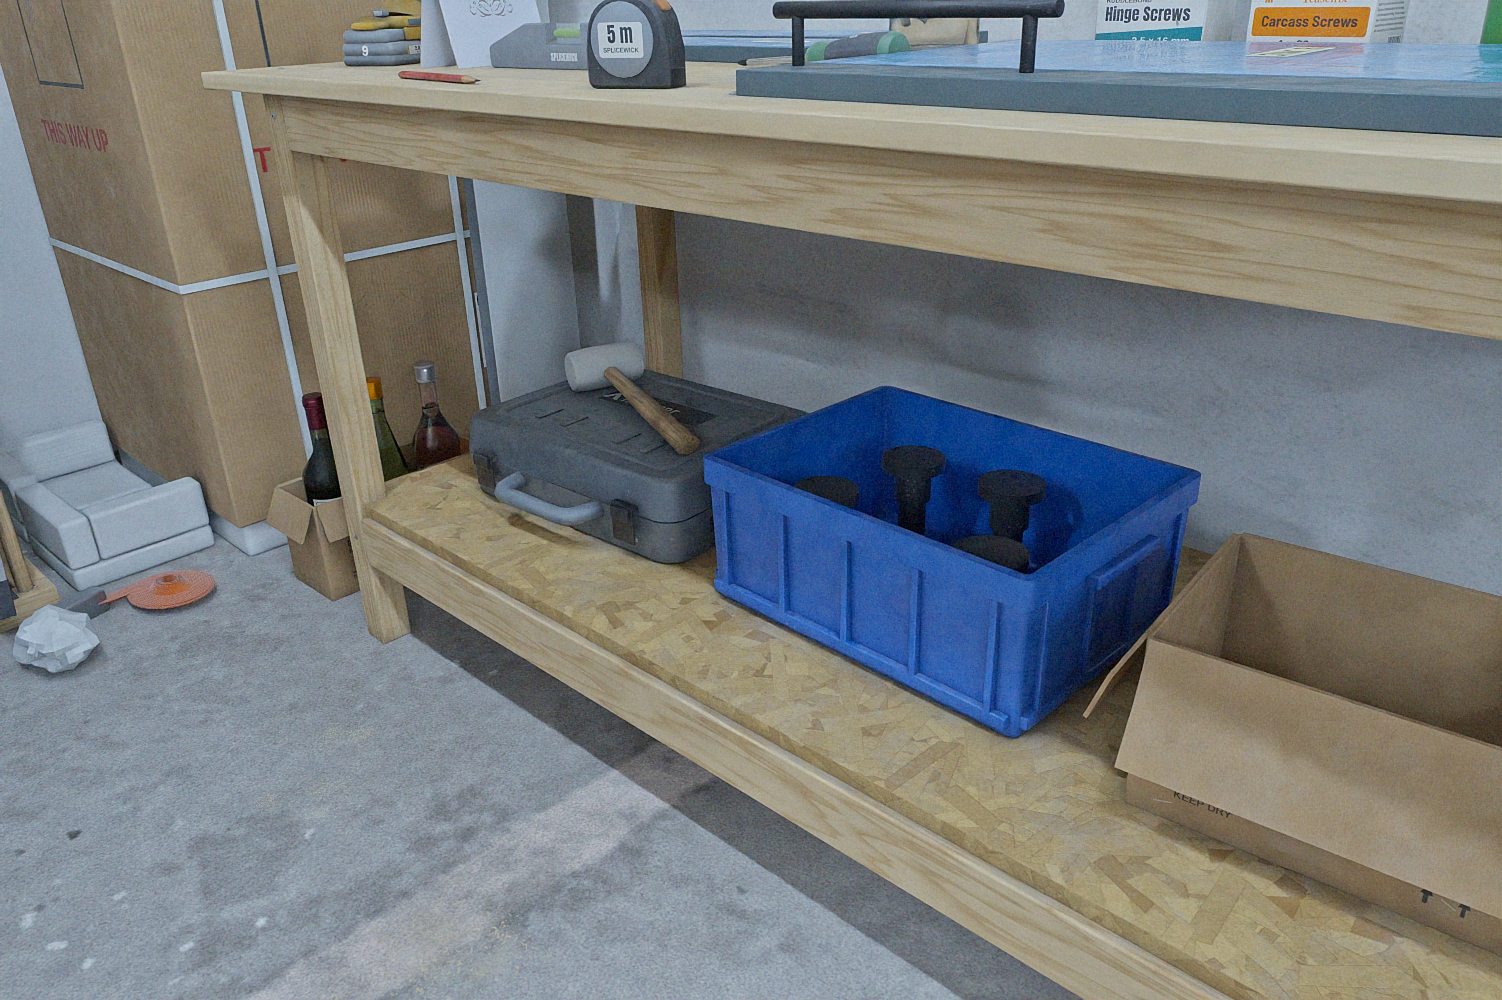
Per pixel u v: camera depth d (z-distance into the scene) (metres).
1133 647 0.876
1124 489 1.175
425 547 1.426
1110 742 1.000
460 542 1.402
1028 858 0.872
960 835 0.906
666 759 1.345
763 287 1.754
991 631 0.970
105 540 1.771
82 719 1.456
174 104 1.582
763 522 1.159
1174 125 0.593
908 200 0.732
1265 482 1.293
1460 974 0.760
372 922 1.123
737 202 0.839
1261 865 0.858
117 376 2.018
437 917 1.126
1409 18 1.053
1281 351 1.233
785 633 1.184
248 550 1.857
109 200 1.747
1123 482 1.173
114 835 1.251
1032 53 0.702
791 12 0.812
